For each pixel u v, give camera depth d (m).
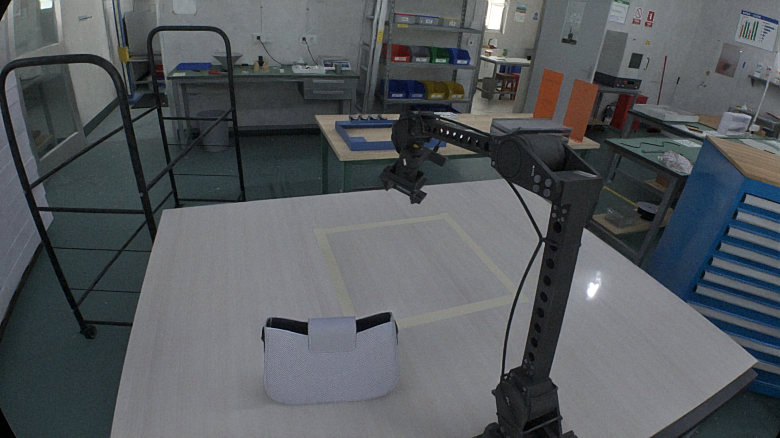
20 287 1.788
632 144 2.445
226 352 0.840
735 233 1.367
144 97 5.347
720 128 3.221
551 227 0.505
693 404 0.795
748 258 1.375
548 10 4.594
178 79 3.160
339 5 3.836
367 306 1.015
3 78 1.008
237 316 0.940
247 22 3.614
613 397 0.813
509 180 0.538
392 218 1.440
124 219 2.516
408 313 1.005
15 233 1.749
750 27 4.832
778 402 1.537
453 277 1.156
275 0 3.604
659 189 3.416
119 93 1.094
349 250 1.233
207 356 0.824
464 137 0.684
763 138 3.409
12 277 1.655
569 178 0.467
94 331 1.612
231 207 1.407
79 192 2.781
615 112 5.907
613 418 0.765
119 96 1.098
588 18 4.130
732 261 1.422
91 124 3.993
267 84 3.977
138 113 4.675
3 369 1.356
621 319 1.046
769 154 1.611
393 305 1.027
